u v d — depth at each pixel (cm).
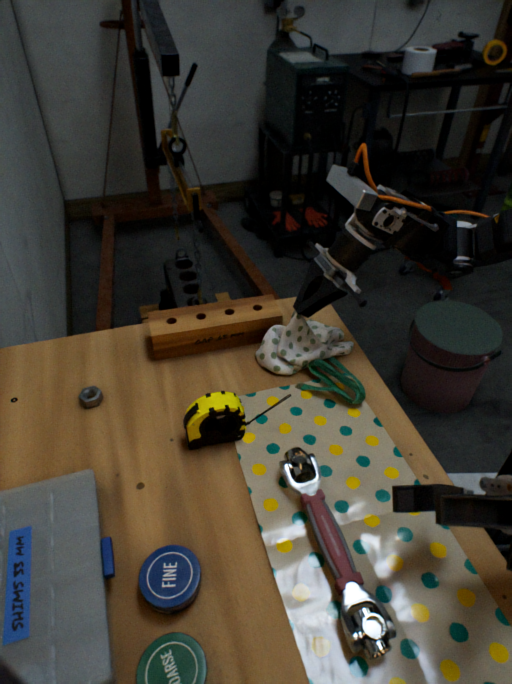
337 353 82.0
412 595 54.6
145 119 235.6
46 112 259.7
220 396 66.6
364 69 254.7
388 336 225.7
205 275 197.4
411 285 257.0
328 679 48.5
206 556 57.6
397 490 48.9
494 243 77.4
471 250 83.6
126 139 280.6
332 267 73.5
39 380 78.4
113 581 55.3
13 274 128.7
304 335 83.0
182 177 157.1
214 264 268.5
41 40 239.3
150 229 296.4
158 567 53.7
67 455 67.8
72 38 242.5
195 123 286.4
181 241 286.4
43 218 198.9
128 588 54.7
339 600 54.1
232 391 77.4
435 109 327.3
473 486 113.8
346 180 66.2
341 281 73.3
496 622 52.8
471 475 116.0
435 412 191.7
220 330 81.9
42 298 163.1
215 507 62.4
